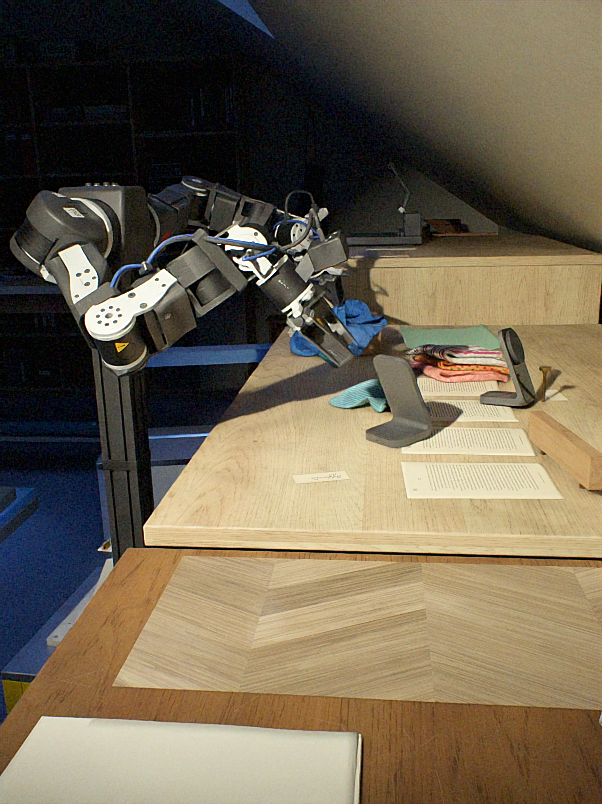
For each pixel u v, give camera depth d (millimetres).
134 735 494
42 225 995
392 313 2023
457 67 1062
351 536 794
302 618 630
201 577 702
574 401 1243
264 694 537
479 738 489
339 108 3535
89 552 2697
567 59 720
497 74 952
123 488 1282
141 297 914
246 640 601
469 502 855
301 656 579
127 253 1146
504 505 845
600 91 749
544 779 454
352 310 1662
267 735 491
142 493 1299
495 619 622
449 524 801
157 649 592
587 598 650
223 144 4542
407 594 663
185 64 4235
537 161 1393
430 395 1300
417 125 2103
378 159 4480
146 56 4465
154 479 2696
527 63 819
